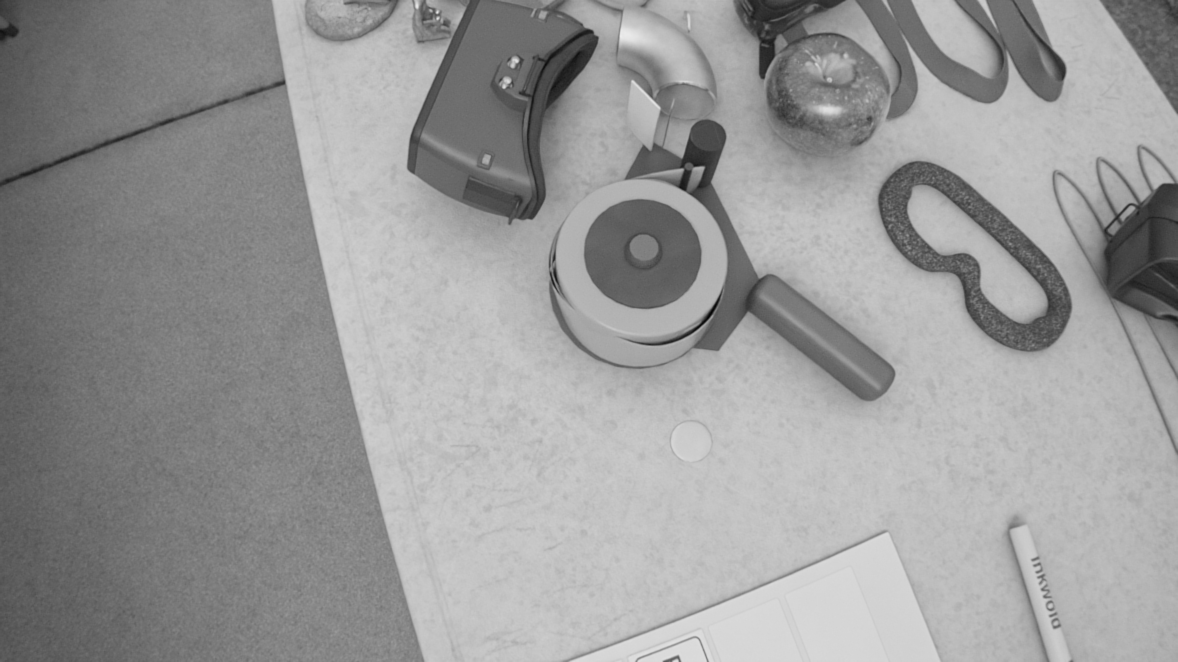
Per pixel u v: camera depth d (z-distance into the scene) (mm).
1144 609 476
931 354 541
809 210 578
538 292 558
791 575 489
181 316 1343
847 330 517
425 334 548
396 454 521
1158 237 482
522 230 574
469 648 479
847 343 509
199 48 1542
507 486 513
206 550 1209
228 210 1412
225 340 1328
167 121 1490
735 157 593
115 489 1240
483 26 528
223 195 1423
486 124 508
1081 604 479
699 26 636
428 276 562
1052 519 500
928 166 576
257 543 1214
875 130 541
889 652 471
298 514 1230
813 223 575
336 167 593
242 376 1306
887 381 502
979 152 597
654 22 578
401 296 558
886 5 647
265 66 1521
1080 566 488
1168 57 1535
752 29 601
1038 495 505
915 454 517
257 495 1239
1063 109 613
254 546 1212
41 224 1410
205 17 1571
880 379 501
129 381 1303
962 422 524
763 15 580
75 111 1498
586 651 478
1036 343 529
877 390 502
